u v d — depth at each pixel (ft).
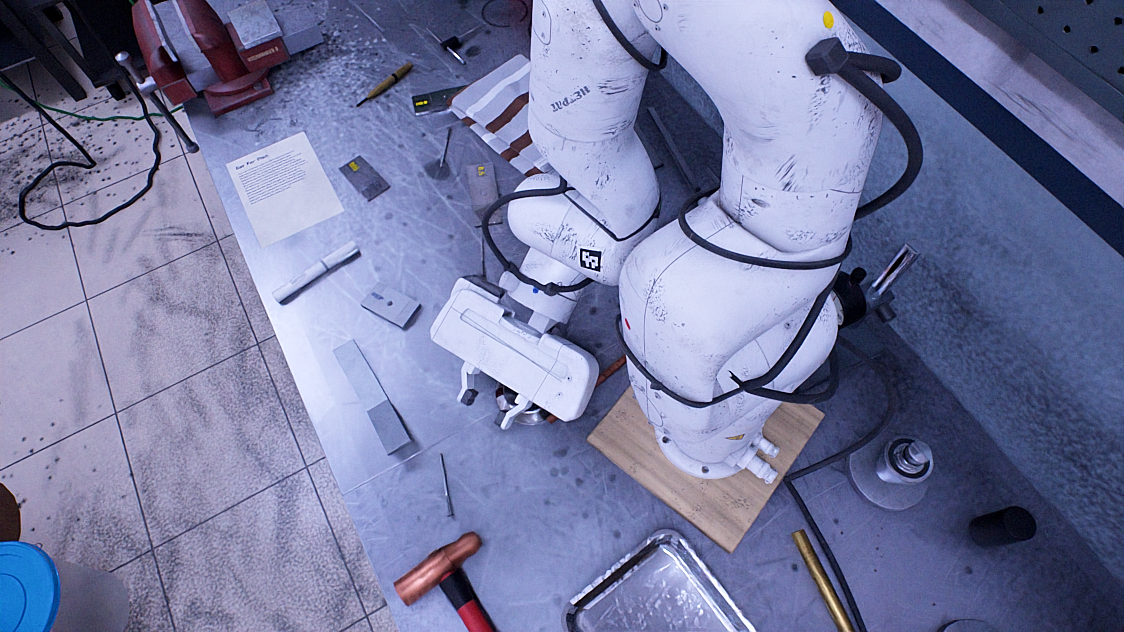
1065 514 2.377
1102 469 2.138
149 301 6.255
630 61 1.363
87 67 6.856
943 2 1.876
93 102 7.498
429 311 2.823
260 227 3.041
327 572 5.099
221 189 3.151
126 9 7.554
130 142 7.200
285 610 4.976
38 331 6.125
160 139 7.211
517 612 2.270
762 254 1.275
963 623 2.185
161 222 6.685
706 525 2.352
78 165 7.006
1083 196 1.775
